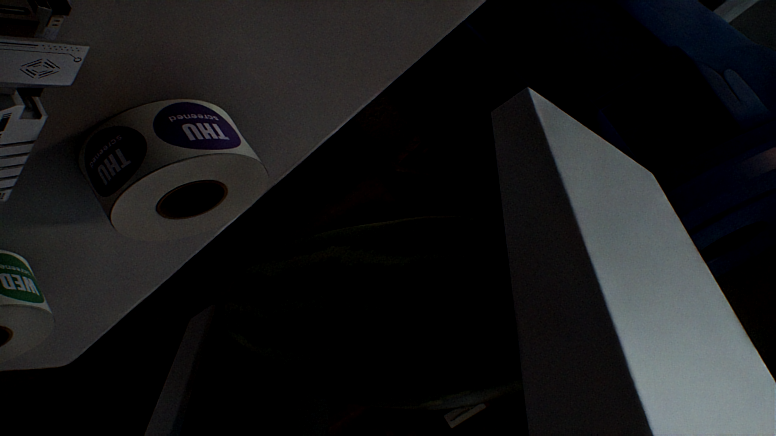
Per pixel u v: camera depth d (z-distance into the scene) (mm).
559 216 81
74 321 646
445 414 1675
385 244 102
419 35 518
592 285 71
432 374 97
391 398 103
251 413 121
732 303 1723
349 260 103
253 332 113
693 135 1106
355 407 1725
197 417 115
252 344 114
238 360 127
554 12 1267
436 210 2094
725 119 1109
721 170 1087
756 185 1124
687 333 75
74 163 484
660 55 1078
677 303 80
